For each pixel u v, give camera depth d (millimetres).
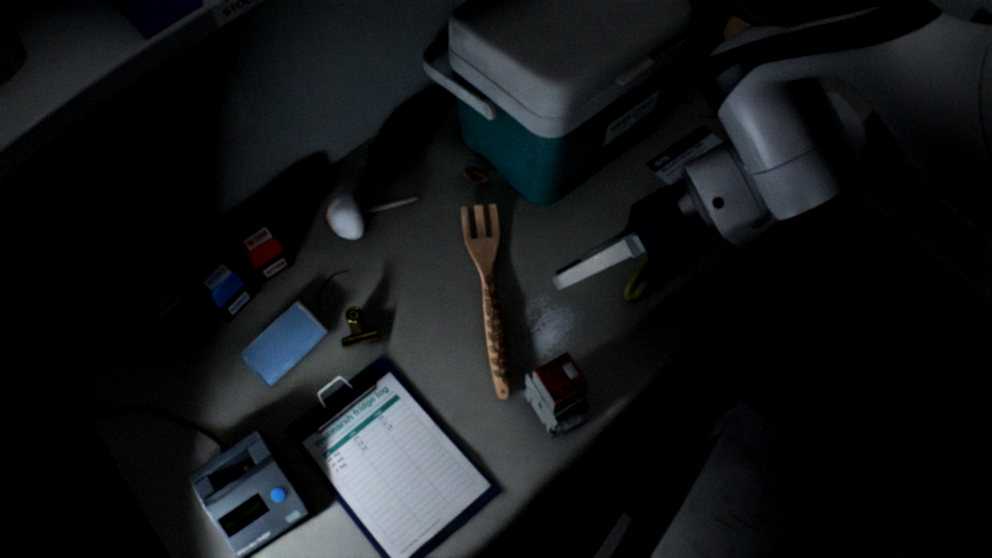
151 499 731
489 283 863
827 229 1941
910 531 665
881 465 1539
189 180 797
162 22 395
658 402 1678
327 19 789
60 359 806
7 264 648
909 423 1592
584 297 859
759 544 678
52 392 830
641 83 842
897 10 304
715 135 999
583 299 857
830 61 358
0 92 383
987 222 1272
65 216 678
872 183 1466
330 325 851
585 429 766
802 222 493
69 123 383
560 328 837
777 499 704
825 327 1764
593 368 806
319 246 917
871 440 1578
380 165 990
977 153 254
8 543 940
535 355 819
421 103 1056
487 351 824
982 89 242
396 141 1014
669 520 727
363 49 874
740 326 1780
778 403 1655
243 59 735
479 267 879
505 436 766
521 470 744
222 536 680
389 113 1014
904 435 1576
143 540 1312
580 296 860
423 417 777
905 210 1435
